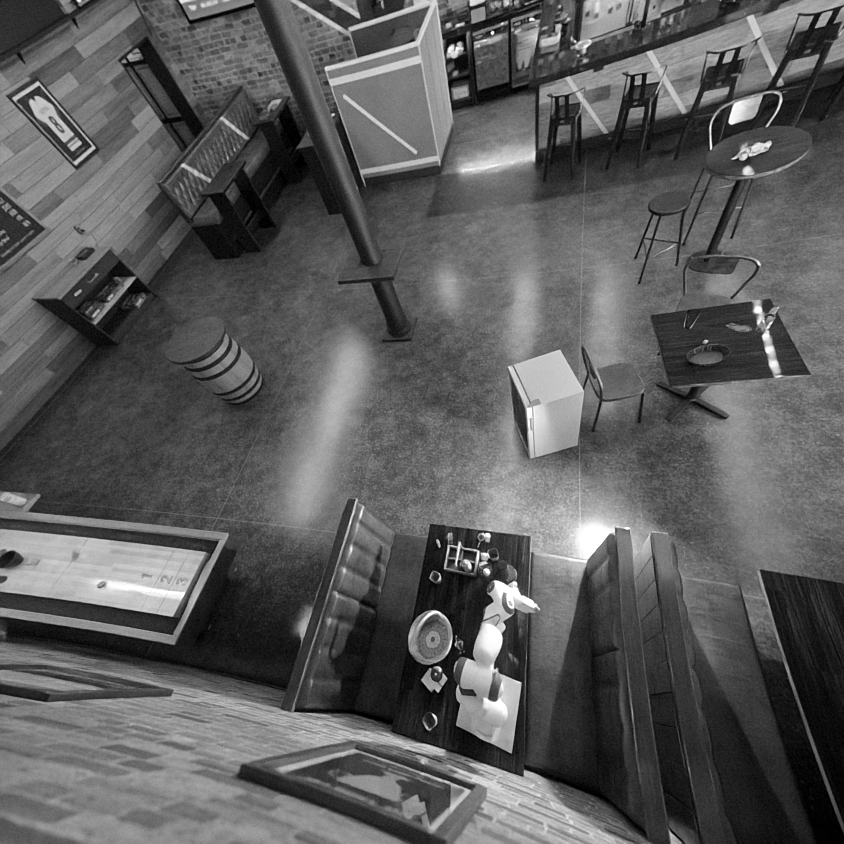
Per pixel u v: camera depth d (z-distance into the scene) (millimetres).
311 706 2387
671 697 1972
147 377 6194
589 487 3630
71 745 1186
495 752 2247
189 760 1191
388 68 6332
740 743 2300
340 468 4423
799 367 2981
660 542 2269
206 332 4808
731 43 5475
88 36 7112
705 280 4557
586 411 4046
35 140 6396
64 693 1674
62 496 5236
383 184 7658
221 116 7730
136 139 7660
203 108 8918
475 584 2703
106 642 4023
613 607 2200
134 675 2605
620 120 5642
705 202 5197
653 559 2262
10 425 6077
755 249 4611
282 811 972
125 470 5227
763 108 5370
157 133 8016
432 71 6681
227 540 3376
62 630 4216
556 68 5732
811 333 3928
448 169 7333
